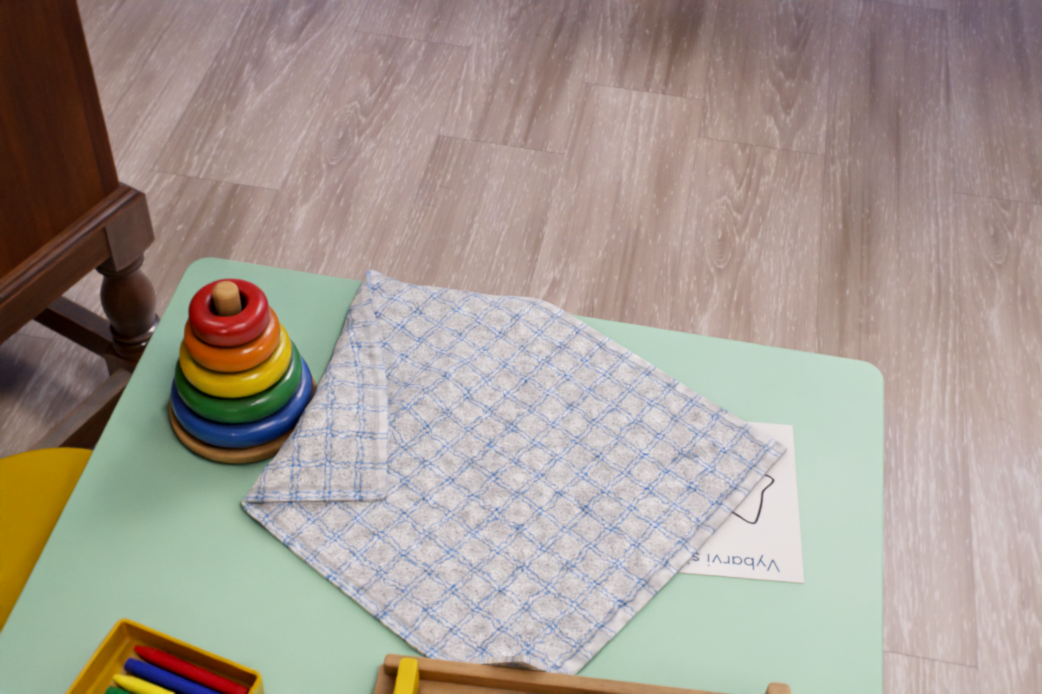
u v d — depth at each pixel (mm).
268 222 1894
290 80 2114
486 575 973
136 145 1992
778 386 1114
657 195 1971
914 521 1599
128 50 2147
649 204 1957
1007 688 1455
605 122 2080
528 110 2091
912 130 2102
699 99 2130
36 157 1270
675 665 936
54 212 1323
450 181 1971
